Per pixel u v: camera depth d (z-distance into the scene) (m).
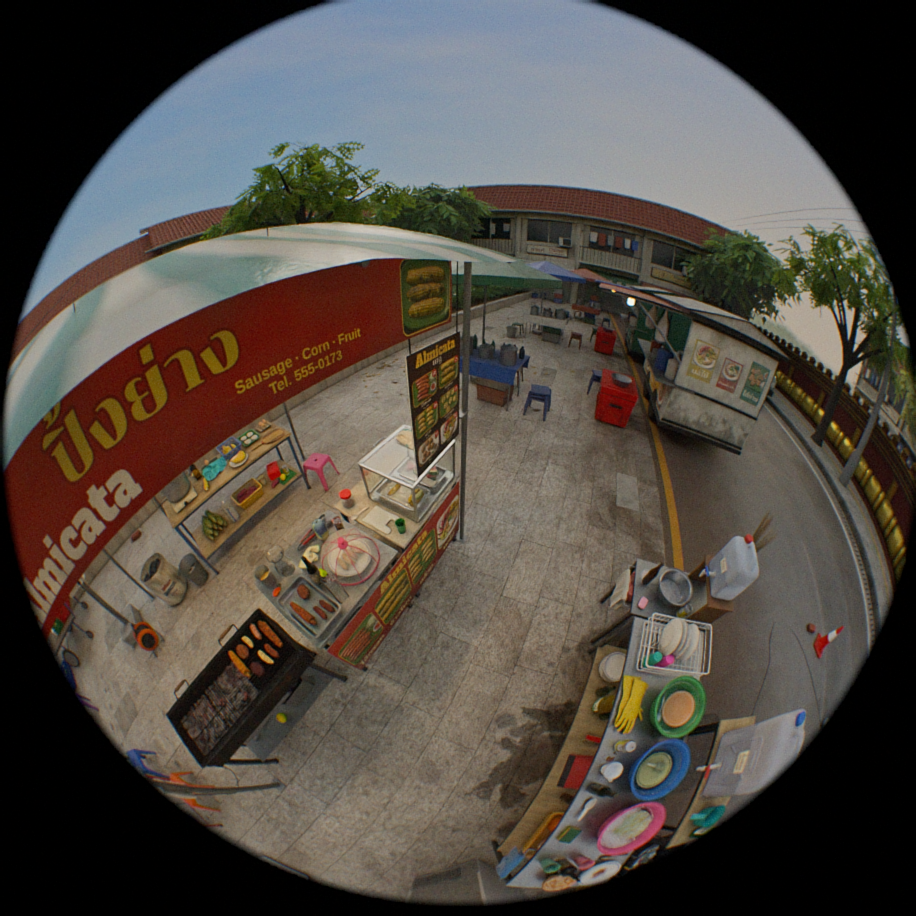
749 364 2.323
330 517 1.599
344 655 1.150
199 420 0.393
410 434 1.783
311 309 0.567
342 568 1.318
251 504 2.306
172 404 0.328
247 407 0.495
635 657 0.966
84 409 0.143
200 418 0.394
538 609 1.894
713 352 2.588
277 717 0.876
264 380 0.517
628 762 0.505
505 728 1.163
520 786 0.781
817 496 2.296
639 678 0.858
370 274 0.689
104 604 0.661
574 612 1.845
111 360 0.182
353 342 0.732
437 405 1.343
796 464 3.134
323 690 1.163
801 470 2.962
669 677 0.819
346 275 0.618
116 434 0.220
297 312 0.535
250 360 0.469
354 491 1.814
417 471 1.350
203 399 0.391
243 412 0.489
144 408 0.272
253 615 1.027
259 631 0.959
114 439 0.217
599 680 1.232
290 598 1.138
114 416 0.211
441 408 1.390
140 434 0.271
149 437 0.291
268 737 0.762
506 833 0.441
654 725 0.609
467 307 1.299
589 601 1.908
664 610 1.191
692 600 1.193
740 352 2.340
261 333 0.472
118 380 0.206
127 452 0.247
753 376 2.353
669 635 0.907
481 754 1.010
